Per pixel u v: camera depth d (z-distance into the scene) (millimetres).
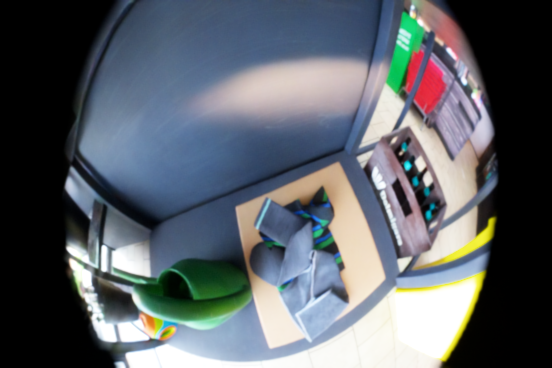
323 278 307
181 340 211
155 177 280
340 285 286
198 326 145
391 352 188
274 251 349
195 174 350
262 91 251
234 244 377
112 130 103
